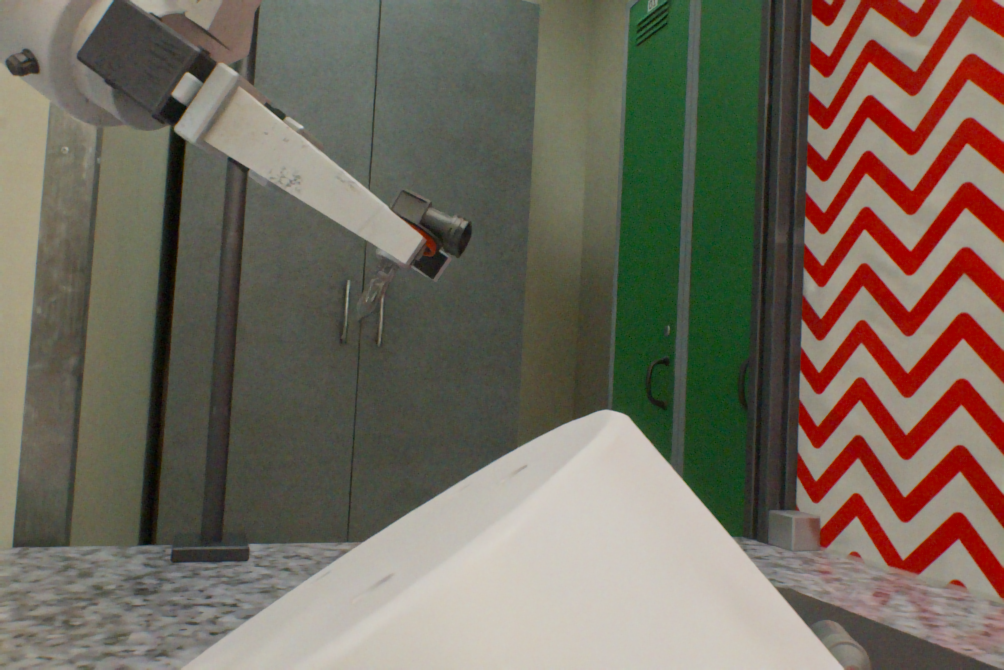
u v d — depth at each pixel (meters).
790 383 0.888
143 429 1.888
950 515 0.706
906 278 0.768
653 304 1.713
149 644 0.451
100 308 0.992
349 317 2.157
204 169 2.048
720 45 1.545
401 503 2.186
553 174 3.138
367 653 0.066
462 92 2.284
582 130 3.186
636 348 1.768
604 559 0.077
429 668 0.066
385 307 2.190
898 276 0.777
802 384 0.890
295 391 2.104
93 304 0.929
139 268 1.483
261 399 2.075
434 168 2.249
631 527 0.081
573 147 3.171
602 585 0.075
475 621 0.069
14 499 0.818
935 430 0.726
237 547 0.660
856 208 0.833
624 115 1.896
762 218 0.914
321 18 2.159
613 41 3.026
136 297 1.465
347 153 2.170
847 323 0.834
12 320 0.822
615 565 0.077
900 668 0.470
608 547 0.078
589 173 3.144
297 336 2.110
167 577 0.598
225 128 0.338
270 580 0.605
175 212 2.641
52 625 0.475
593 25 3.202
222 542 0.673
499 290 2.301
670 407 1.624
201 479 2.021
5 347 0.819
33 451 0.823
